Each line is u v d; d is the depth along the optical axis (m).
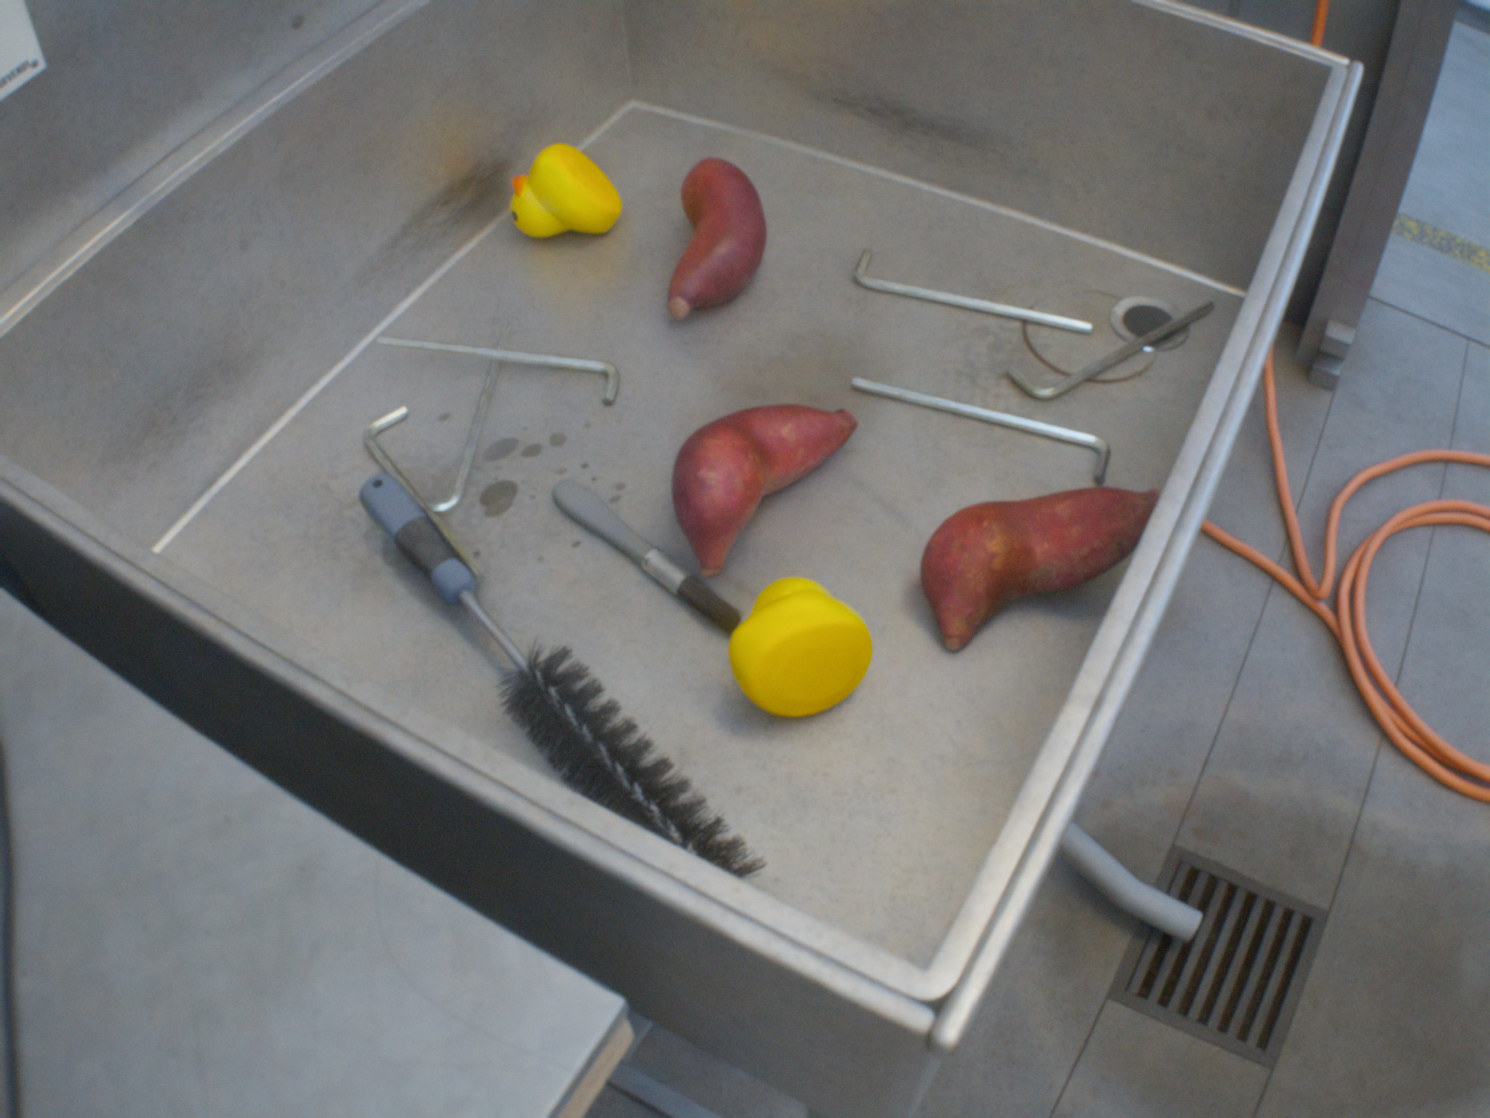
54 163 0.748
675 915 0.484
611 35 1.204
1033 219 1.134
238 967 0.384
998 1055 1.217
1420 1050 1.171
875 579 0.885
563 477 0.956
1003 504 0.842
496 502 0.943
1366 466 1.691
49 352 0.767
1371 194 1.559
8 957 0.378
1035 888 0.479
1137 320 1.044
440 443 0.984
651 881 0.486
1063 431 0.954
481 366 1.038
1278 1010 1.231
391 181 1.014
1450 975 1.220
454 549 0.887
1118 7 0.934
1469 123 2.287
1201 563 1.596
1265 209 0.994
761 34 1.140
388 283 1.065
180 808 0.422
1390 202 1.550
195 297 0.871
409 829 0.665
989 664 0.837
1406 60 1.385
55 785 0.428
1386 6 1.425
